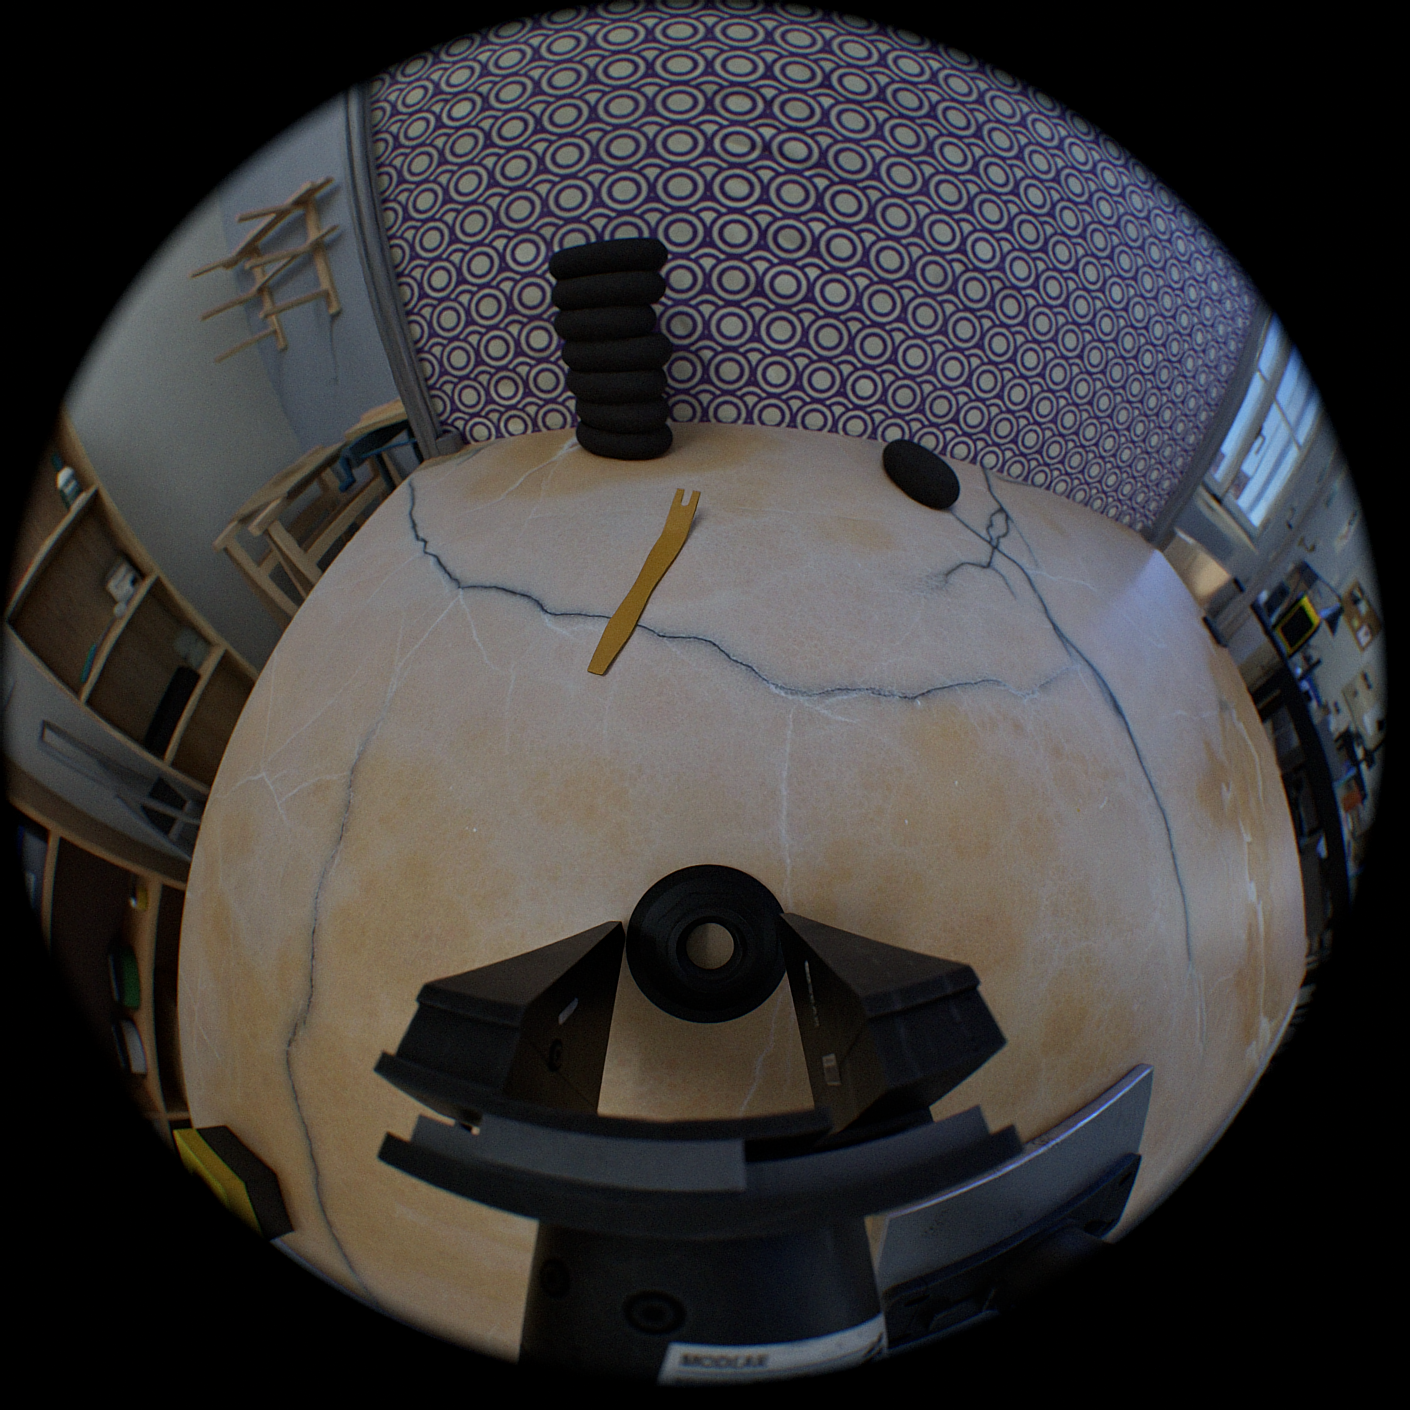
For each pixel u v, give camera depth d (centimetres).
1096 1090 6.3
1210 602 97.4
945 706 20.6
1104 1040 8.2
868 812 17.4
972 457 42.0
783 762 18.9
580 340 26.8
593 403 32.4
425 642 23.3
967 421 37.6
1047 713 20.2
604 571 26.6
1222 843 12.0
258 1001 9.0
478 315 28.6
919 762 18.8
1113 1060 7.0
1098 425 30.0
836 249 22.7
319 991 10.8
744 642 23.0
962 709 20.5
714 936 14.6
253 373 50.1
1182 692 21.2
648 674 21.8
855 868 16.0
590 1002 8.8
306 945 12.0
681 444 39.1
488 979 6.5
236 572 73.9
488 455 40.6
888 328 29.8
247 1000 8.7
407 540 30.7
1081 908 13.2
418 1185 5.5
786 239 22.6
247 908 12.1
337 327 55.1
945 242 18.3
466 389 36.9
